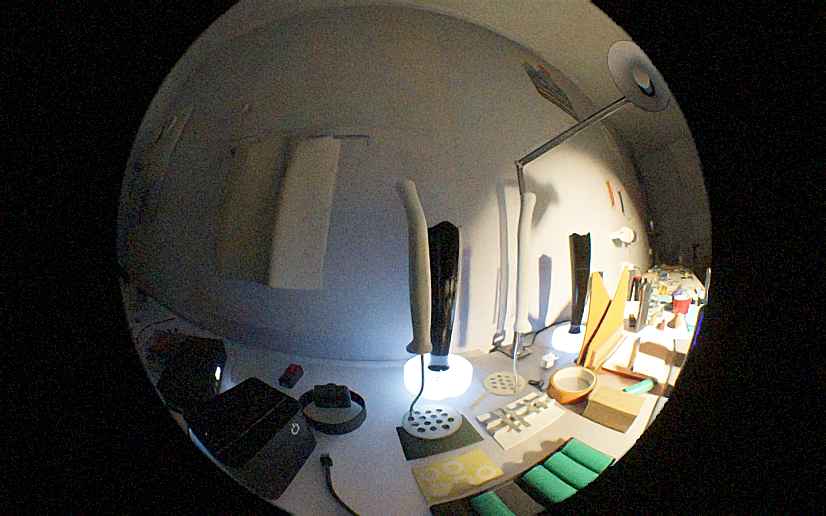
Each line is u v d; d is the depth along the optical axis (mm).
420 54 439
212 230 270
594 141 709
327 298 326
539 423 119
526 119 529
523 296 232
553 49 643
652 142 799
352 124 366
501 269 433
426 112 409
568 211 523
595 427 59
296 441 77
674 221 746
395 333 346
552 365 251
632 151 1287
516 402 178
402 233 368
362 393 228
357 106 373
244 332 287
